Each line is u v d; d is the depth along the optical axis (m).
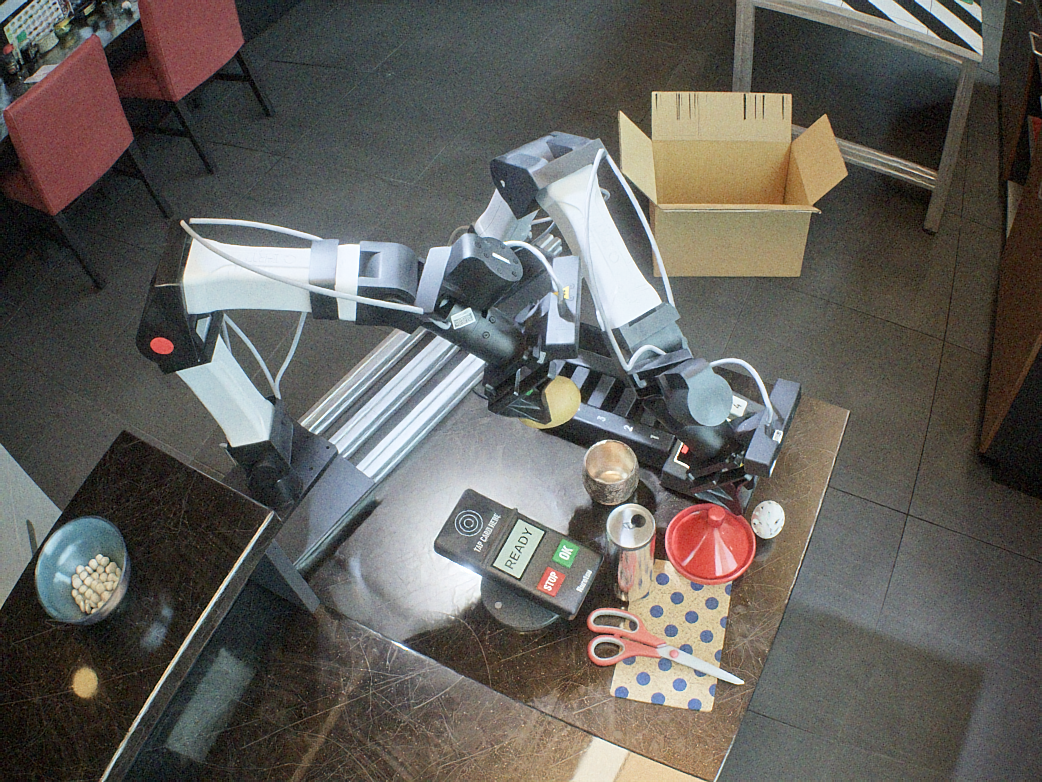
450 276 0.835
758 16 3.344
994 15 3.411
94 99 2.337
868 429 2.039
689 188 2.525
